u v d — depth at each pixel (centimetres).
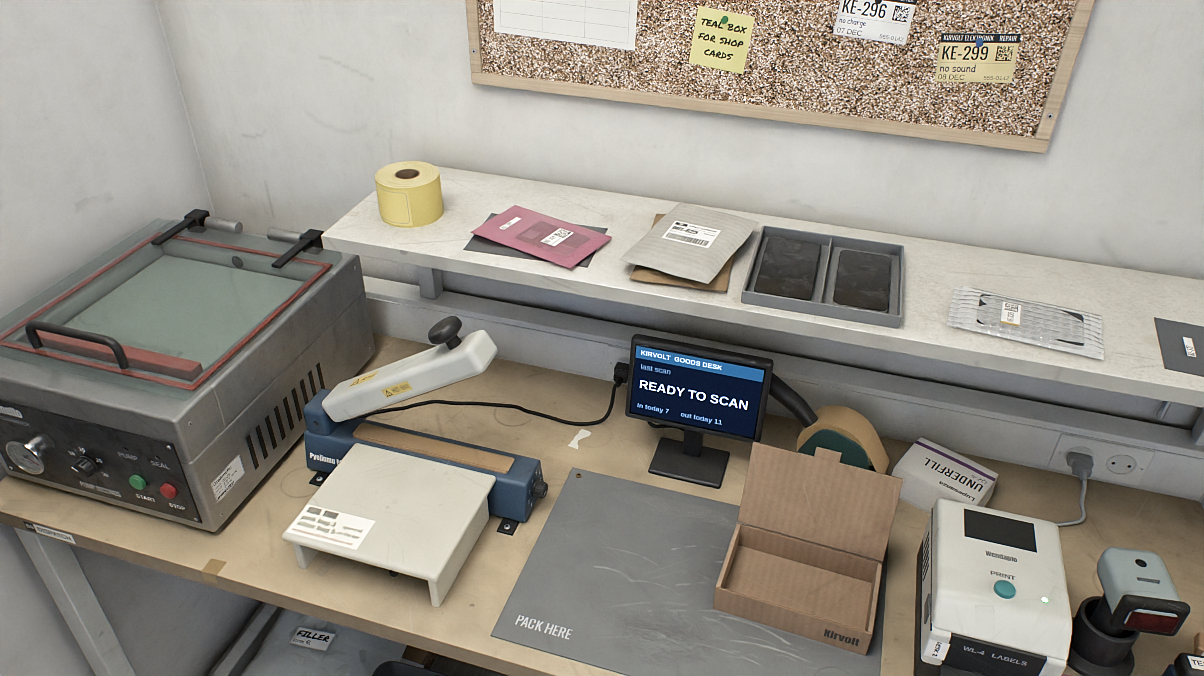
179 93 150.4
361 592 112.5
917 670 100.8
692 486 128.5
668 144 128.3
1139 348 101.2
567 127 131.8
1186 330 104.0
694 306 109.0
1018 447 130.5
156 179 149.0
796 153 123.1
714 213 121.1
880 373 136.1
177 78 149.2
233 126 151.3
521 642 106.3
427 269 148.5
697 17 115.8
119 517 122.7
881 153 119.4
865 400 134.3
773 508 114.7
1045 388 131.5
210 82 147.6
